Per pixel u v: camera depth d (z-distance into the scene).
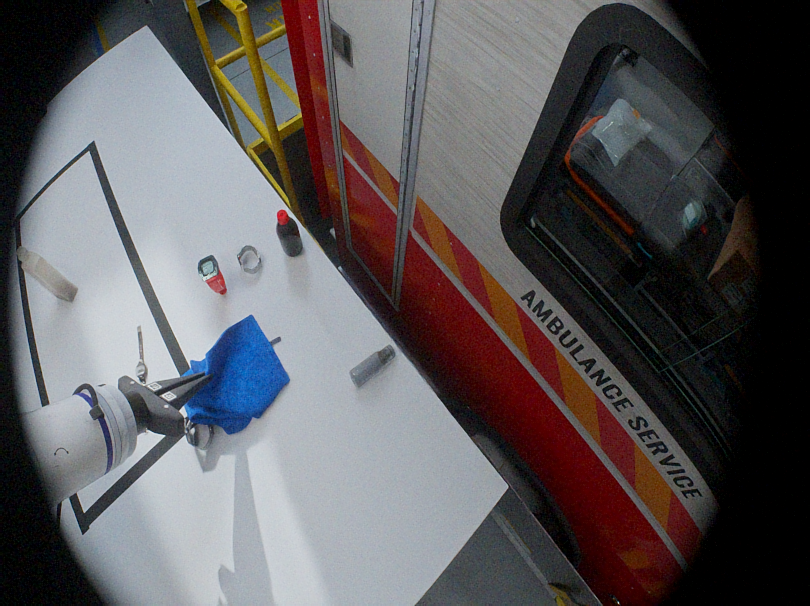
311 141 1.533
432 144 0.824
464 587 1.278
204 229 0.820
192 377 0.582
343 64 0.951
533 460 1.286
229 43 2.574
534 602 1.253
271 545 0.574
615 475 0.873
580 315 0.699
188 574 0.547
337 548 0.577
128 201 0.851
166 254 0.791
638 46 0.365
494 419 1.403
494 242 0.824
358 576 0.561
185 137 0.940
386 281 1.620
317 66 1.082
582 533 1.240
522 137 0.601
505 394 1.199
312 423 0.657
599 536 1.130
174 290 0.756
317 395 0.677
